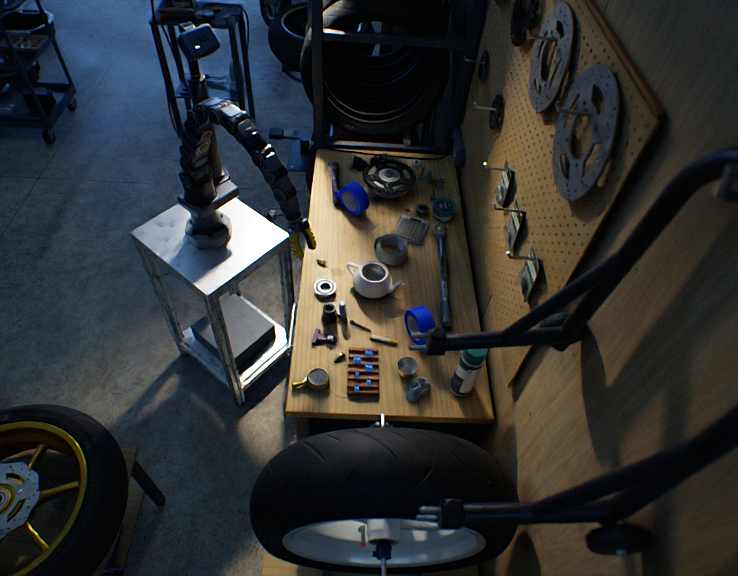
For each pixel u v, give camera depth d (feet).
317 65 6.386
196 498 6.958
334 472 3.254
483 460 3.508
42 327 8.497
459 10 7.600
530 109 4.166
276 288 9.302
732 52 2.020
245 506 6.933
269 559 5.020
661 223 2.205
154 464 7.209
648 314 2.510
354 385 4.886
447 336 3.063
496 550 3.845
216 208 5.802
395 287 5.480
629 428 2.627
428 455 3.302
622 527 2.311
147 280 9.242
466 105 6.567
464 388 4.816
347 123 7.269
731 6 2.035
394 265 5.944
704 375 2.098
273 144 11.954
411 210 6.547
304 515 3.286
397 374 5.052
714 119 2.107
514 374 4.266
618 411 2.740
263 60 14.338
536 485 3.821
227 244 6.156
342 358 5.128
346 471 3.236
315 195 6.617
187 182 5.433
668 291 2.361
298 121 12.590
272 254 6.253
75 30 14.805
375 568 4.483
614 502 2.313
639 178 2.643
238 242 6.187
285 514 3.366
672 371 2.305
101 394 7.818
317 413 4.765
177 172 11.138
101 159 11.266
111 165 11.159
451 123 7.000
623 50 2.813
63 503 5.287
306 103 13.107
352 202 6.462
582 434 3.136
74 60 13.775
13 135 11.616
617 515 2.319
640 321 2.576
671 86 2.406
